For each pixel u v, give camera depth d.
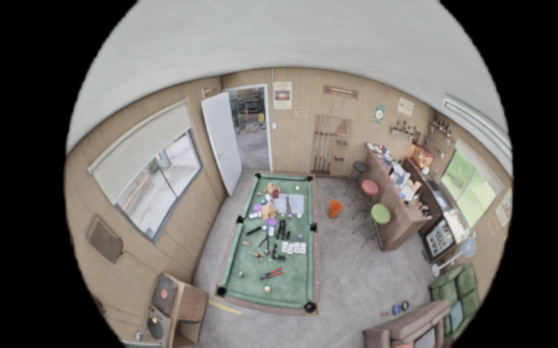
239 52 0.579
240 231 1.438
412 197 1.486
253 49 0.563
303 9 0.163
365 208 2.678
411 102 1.836
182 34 0.153
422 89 0.645
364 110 2.247
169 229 1.251
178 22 0.094
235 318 1.220
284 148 3.033
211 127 1.940
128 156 0.641
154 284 0.771
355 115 2.352
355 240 2.156
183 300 0.857
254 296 0.964
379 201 2.270
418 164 2.341
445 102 0.352
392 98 1.933
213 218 2.391
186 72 0.677
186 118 1.443
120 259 0.423
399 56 0.284
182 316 0.734
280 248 1.347
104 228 0.281
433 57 0.128
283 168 3.397
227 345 0.871
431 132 2.021
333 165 3.170
